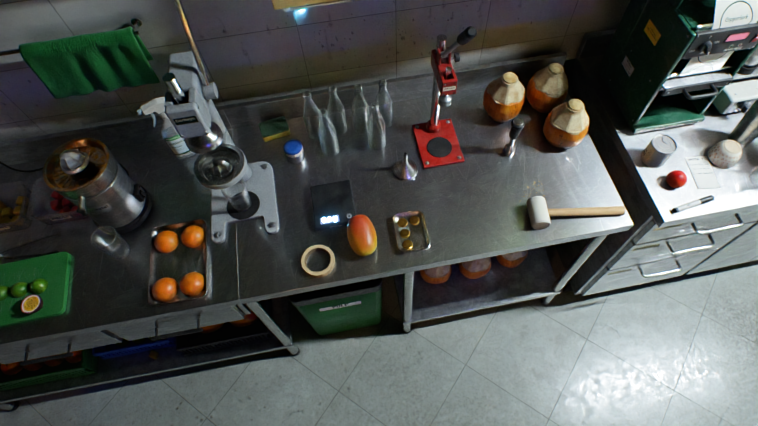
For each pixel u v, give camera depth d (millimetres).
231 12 1326
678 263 1891
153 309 1357
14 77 1366
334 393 2043
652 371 2062
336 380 2069
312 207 1510
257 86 1581
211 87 1123
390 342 2144
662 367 2069
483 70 1662
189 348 1863
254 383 2068
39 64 1264
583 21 1609
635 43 1451
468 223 1473
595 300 2220
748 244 1902
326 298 1697
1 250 1456
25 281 1388
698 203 1418
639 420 1968
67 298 1377
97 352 1894
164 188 1554
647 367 2070
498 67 1663
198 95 1087
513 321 2180
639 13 1407
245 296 1371
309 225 1479
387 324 2184
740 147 1461
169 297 1357
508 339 2141
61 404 2037
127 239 1466
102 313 1354
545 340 2136
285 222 1486
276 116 1660
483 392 2034
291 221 1487
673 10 1269
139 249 1449
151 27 1316
